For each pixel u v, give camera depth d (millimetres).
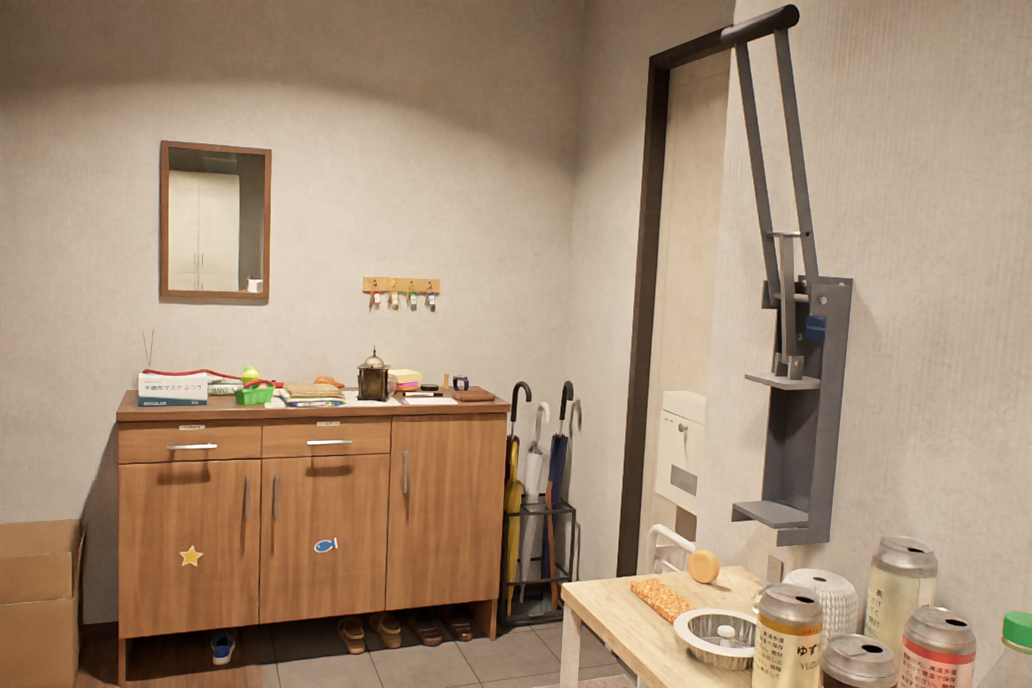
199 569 2544
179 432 2477
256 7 2746
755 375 1136
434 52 2965
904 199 1004
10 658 2411
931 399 965
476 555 2856
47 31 2551
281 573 2632
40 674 2446
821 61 1141
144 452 2450
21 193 2577
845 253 1096
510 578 3055
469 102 3030
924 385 974
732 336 1327
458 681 2652
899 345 1010
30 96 2555
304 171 2859
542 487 3314
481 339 3153
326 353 2958
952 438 938
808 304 1155
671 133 2655
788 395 1190
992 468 890
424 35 2946
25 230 2593
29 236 2598
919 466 980
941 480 951
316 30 2819
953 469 936
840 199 1105
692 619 1026
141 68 2651
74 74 2589
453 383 3026
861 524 1065
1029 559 850
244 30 2742
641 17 2731
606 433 2941
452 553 2825
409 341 3057
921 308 979
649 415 2771
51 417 2679
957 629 822
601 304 2986
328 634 2925
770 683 870
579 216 3166
